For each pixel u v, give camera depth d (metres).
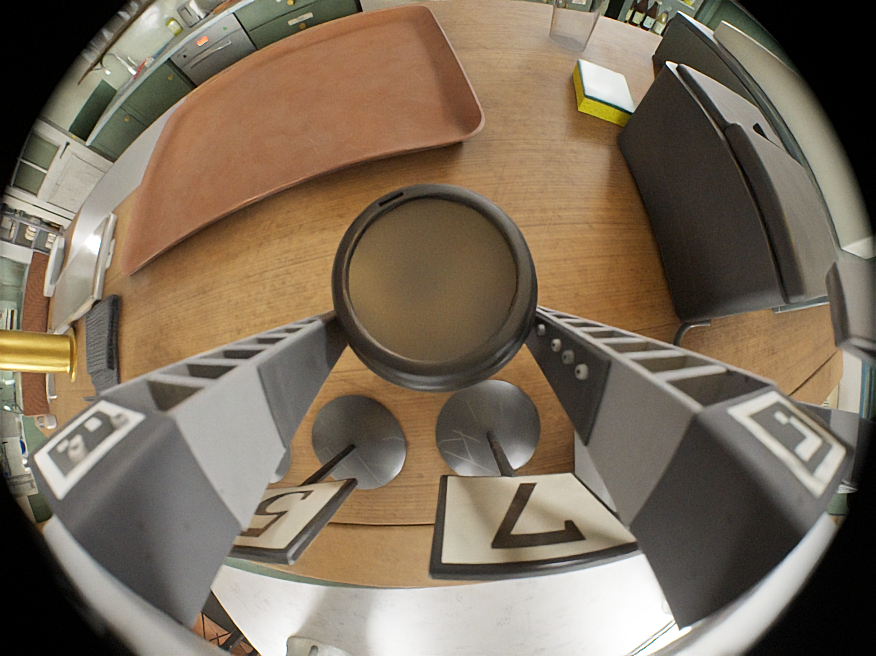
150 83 0.529
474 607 0.229
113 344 0.203
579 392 0.055
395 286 0.076
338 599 0.241
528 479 0.093
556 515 0.065
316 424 0.176
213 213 0.202
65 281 0.231
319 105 0.202
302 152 0.197
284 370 0.054
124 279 0.219
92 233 0.222
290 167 0.197
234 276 0.197
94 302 0.216
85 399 0.103
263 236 0.197
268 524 0.066
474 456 0.164
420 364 0.072
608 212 0.177
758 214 0.066
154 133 0.251
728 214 0.088
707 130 0.078
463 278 0.075
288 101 0.208
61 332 0.242
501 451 0.126
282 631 0.239
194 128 0.226
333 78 0.206
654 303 0.169
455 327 0.074
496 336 0.072
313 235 0.193
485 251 0.075
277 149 0.201
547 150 0.184
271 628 0.240
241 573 0.252
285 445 0.052
